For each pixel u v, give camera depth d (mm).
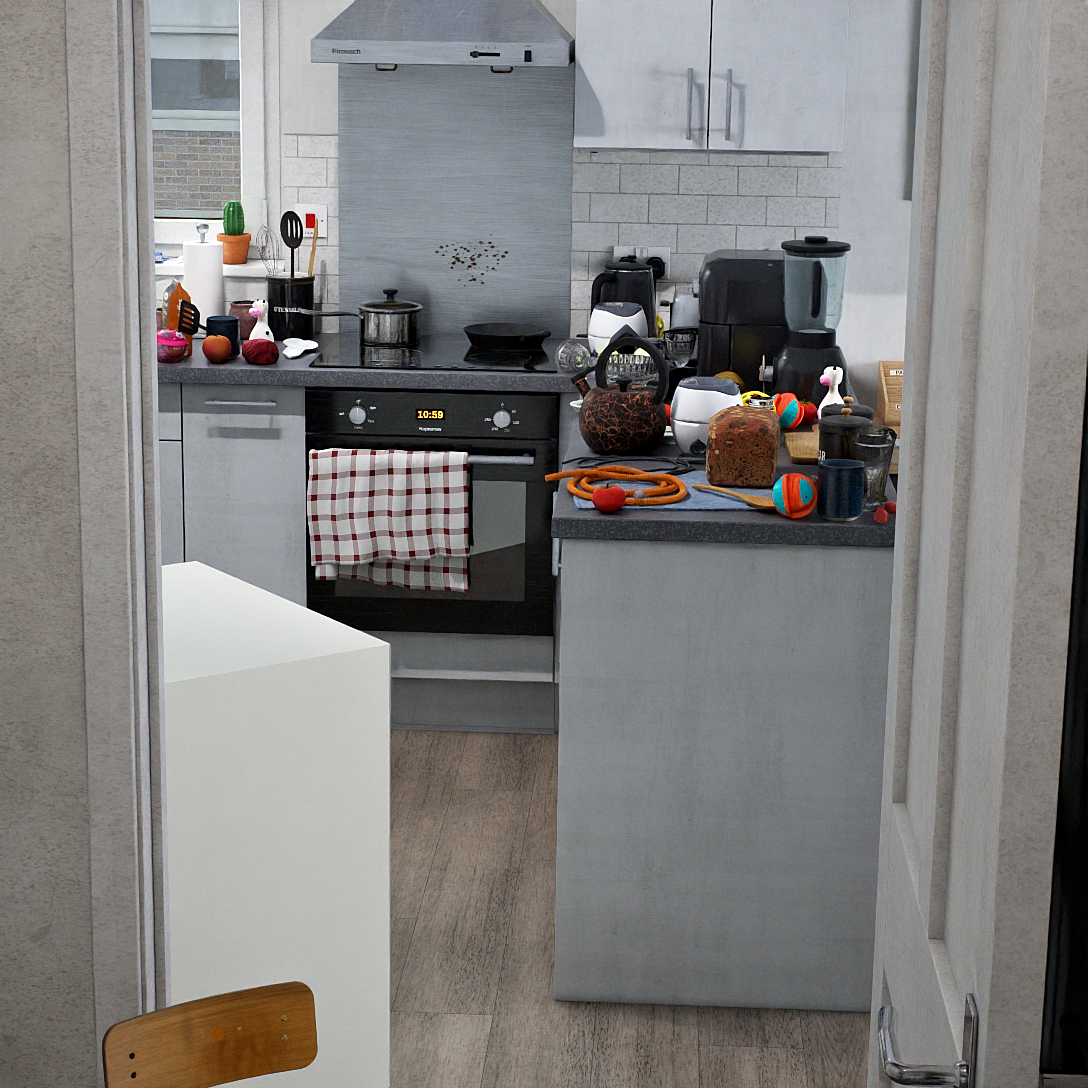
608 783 4283
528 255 6162
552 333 6205
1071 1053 2261
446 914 4779
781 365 5125
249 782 3370
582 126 5766
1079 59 1574
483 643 5815
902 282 6139
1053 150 1588
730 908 4325
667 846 4304
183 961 3364
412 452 5617
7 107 2467
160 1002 2735
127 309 2509
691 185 6103
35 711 2616
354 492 5627
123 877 2642
